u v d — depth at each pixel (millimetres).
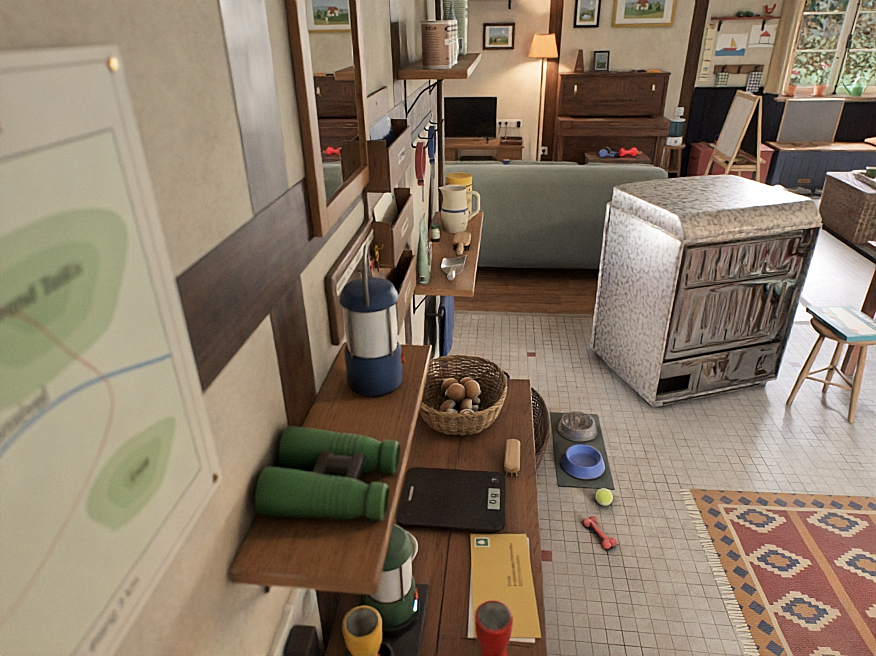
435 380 1608
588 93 6313
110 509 426
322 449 726
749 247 2621
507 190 3998
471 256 1987
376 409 873
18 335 339
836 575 2030
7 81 325
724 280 2680
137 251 447
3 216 326
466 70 1467
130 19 432
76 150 379
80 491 394
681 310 2674
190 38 514
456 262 1934
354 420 850
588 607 1943
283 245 748
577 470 2472
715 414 2867
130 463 447
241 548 646
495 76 6580
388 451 725
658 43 6258
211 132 557
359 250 1090
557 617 1913
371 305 830
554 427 2793
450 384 1568
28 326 346
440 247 2072
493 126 6550
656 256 2672
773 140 6553
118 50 417
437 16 2237
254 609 698
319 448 726
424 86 1994
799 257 2732
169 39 482
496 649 798
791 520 2253
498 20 6321
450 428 1417
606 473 2505
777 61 6115
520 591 1048
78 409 389
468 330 3687
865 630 1848
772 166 6358
